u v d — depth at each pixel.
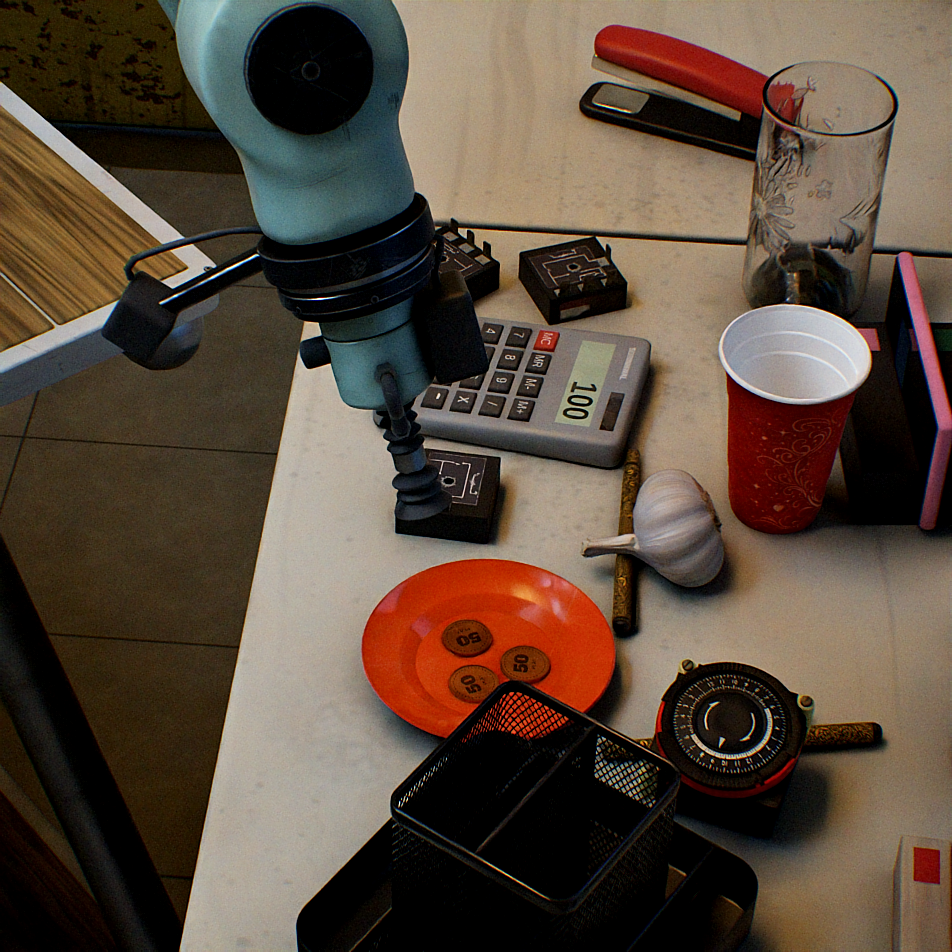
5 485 2.685
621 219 1.552
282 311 2.925
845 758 1.216
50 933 2.057
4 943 2.048
